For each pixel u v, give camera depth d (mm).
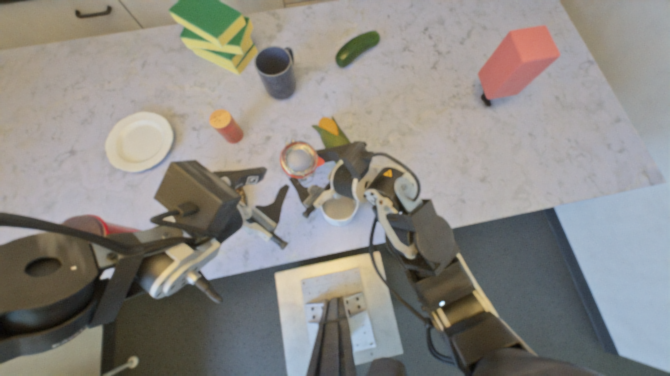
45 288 176
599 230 1129
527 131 637
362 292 823
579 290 1272
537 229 1363
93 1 766
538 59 480
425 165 610
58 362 964
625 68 932
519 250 1332
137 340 1204
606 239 1107
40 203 578
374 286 838
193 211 228
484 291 1274
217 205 229
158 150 606
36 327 185
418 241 319
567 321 1238
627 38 910
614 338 1153
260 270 1296
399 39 716
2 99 654
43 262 192
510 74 514
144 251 220
